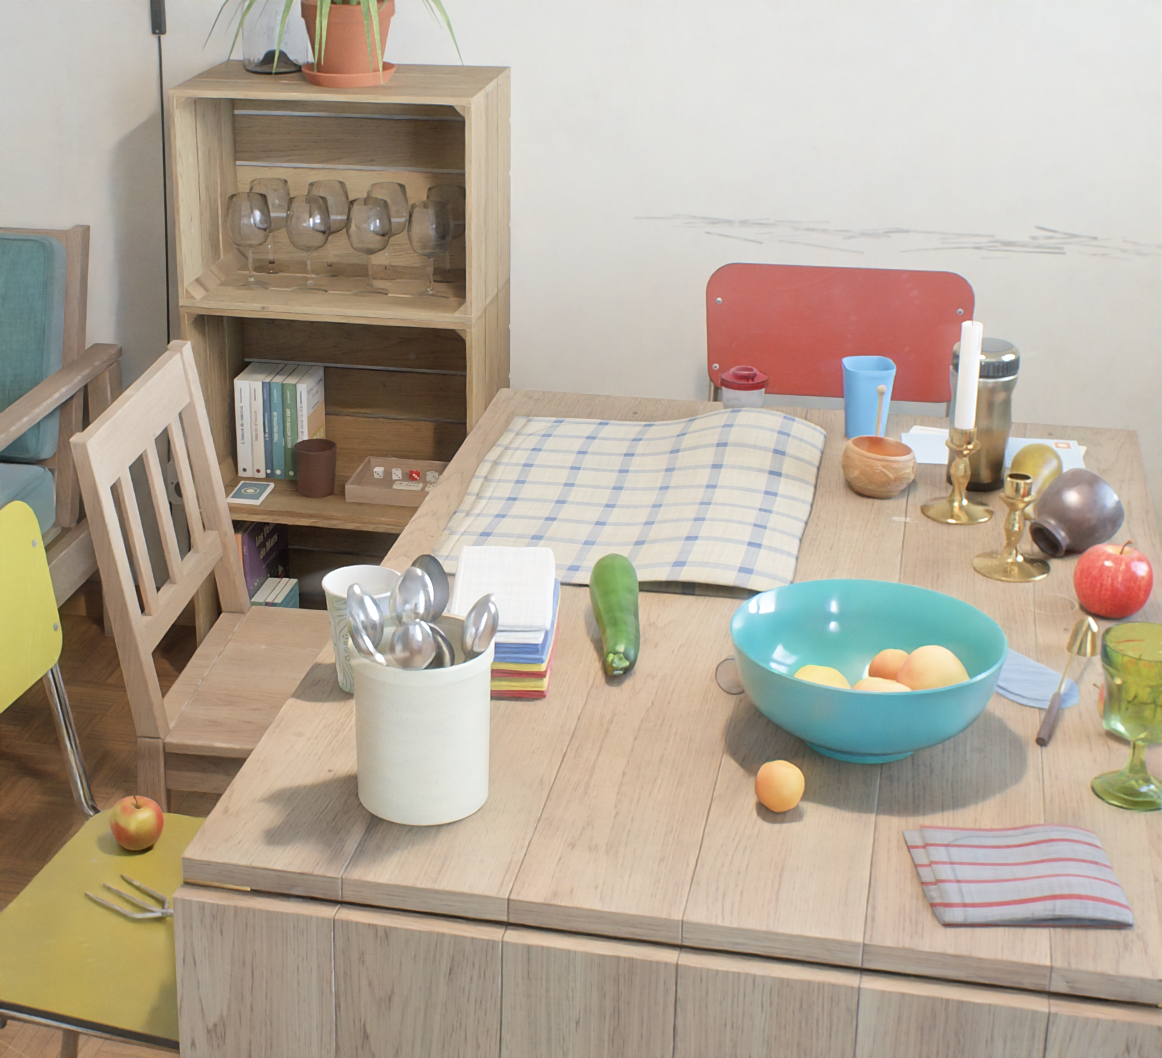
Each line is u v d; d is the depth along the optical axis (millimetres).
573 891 1718
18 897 2288
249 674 2796
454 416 3732
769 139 3429
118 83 3693
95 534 2545
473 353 3381
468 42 3504
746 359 3241
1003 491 2298
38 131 3765
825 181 3428
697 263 3533
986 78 3305
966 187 3372
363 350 3734
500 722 2001
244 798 1874
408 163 3591
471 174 3274
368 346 3729
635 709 2021
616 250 3562
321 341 3749
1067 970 1603
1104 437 2713
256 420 3678
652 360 3613
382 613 2026
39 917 2249
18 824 3333
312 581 3924
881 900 1696
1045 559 2342
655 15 3407
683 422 2747
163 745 2636
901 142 3375
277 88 3344
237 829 1823
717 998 1663
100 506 2530
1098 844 1754
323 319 3424
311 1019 1772
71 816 3353
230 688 2758
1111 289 3368
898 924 1662
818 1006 1641
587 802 1855
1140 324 3375
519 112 3522
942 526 2439
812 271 3195
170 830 2417
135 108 3701
